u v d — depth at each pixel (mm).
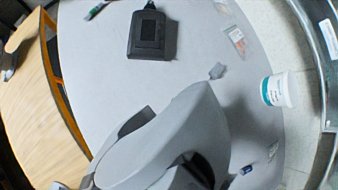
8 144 362
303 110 199
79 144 216
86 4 184
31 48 184
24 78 177
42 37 213
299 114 217
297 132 229
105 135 181
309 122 177
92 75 183
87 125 175
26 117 174
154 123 71
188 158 58
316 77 133
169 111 74
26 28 170
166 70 209
